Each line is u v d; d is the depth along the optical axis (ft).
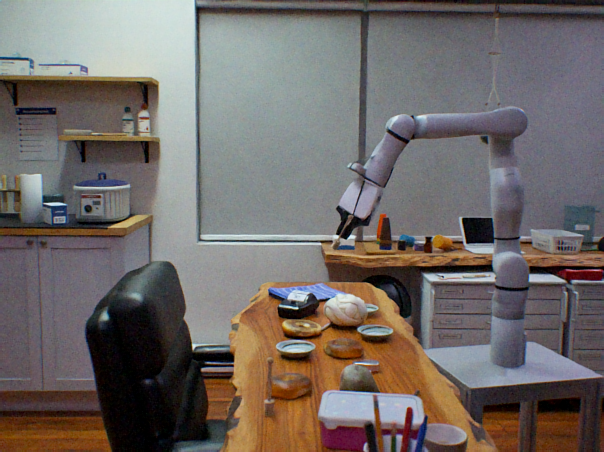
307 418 3.767
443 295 9.653
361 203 5.580
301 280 11.267
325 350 4.995
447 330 9.716
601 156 11.442
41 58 10.709
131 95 10.819
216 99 11.140
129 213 10.398
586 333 9.752
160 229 11.094
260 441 3.461
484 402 5.373
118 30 10.691
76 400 9.751
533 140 11.375
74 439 8.808
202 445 3.930
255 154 11.268
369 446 2.664
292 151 11.280
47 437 8.861
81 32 10.678
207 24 10.990
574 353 9.782
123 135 10.363
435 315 9.687
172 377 4.399
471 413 5.347
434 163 11.373
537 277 9.903
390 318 6.067
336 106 11.211
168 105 10.855
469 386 5.353
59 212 9.243
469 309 9.683
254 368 4.627
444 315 9.689
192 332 11.320
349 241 10.661
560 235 11.090
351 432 3.338
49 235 9.199
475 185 11.439
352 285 7.562
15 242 9.184
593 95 11.313
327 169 11.333
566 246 10.350
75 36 10.683
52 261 9.251
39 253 9.211
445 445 3.057
